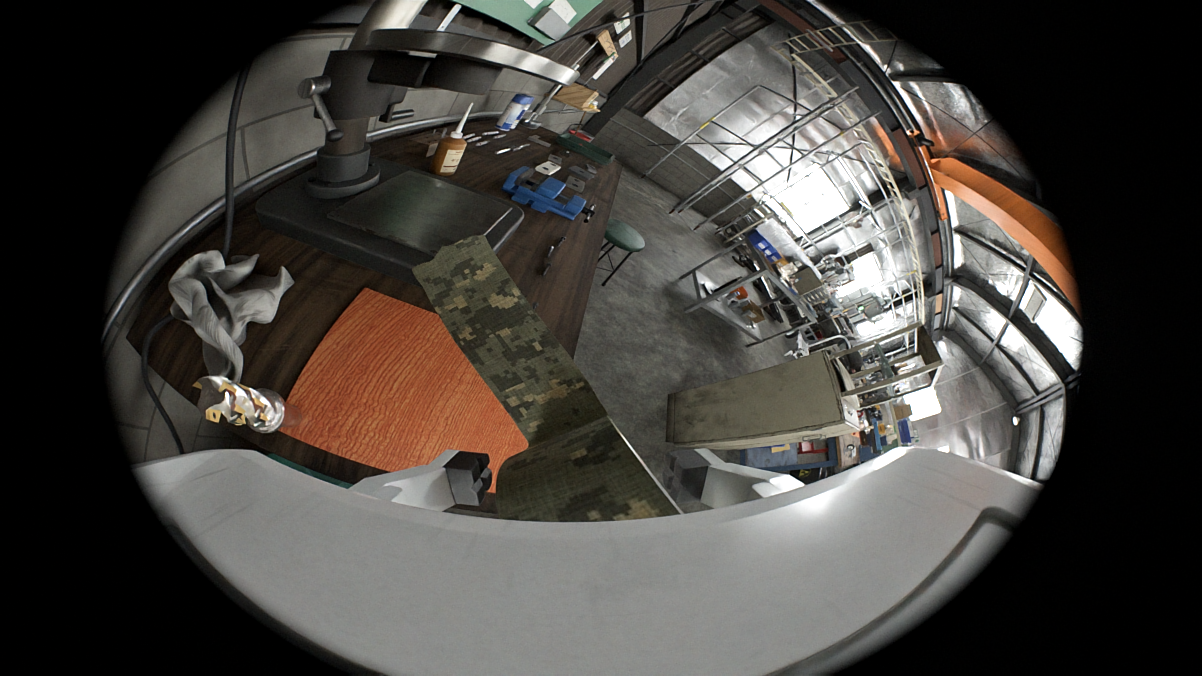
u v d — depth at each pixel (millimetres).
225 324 123
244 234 173
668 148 3876
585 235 621
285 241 224
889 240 4147
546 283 471
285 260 220
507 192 549
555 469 79
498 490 76
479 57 82
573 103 1151
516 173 506
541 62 107
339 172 222
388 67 87
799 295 2097
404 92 172
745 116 2804
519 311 146
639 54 1479
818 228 4716
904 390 7415
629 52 1324
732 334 2648
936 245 3120
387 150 409
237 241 163
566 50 728
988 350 3138
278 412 128
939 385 5766
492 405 315
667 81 2499
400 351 281
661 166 4302
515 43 422
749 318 2633
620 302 1858
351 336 252
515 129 849
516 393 143
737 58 1601
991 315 2593
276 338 190
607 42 702
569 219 619
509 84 680
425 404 270
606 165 1066
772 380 1093
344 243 248
